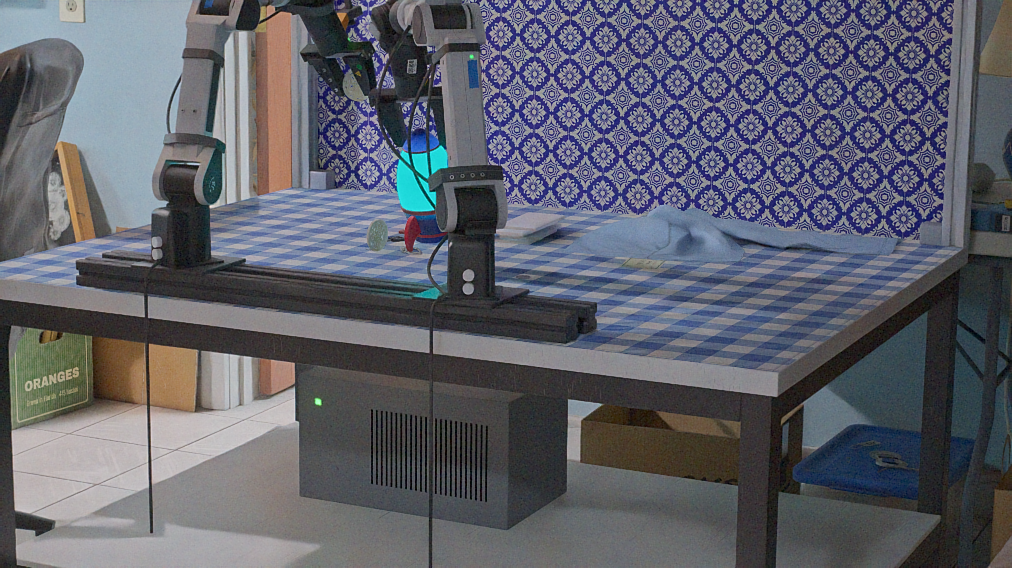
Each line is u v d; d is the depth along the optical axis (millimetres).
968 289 4449
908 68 3698
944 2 3649
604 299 3208
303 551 3525
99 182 5371
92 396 5333
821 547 3576
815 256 3578
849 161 3775
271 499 3808
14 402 5090
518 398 3634
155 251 3184
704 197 3910
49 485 4661
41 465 4814
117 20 5258
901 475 4106
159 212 3184
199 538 3586
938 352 3709
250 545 3553
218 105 5157
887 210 3760
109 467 4804
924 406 3738
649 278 3373
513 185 4081
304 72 4198
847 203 3790
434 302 2927
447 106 2994
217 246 3606
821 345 2934
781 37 3790
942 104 3682
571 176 4023
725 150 3875
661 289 3288
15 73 3733
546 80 4010
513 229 3668
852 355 3122
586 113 3986
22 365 5099
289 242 3651
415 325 3010
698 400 2833
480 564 3471
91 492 4614
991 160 4379
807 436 4664
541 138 4036
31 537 4306
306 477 3812
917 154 3718
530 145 4049
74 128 5374
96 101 5330
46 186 4157
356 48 3512
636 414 4643
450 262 2963
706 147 3891
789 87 3800
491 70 4058
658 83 3910
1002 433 4473
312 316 3071
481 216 2974
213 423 5185
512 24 4021
